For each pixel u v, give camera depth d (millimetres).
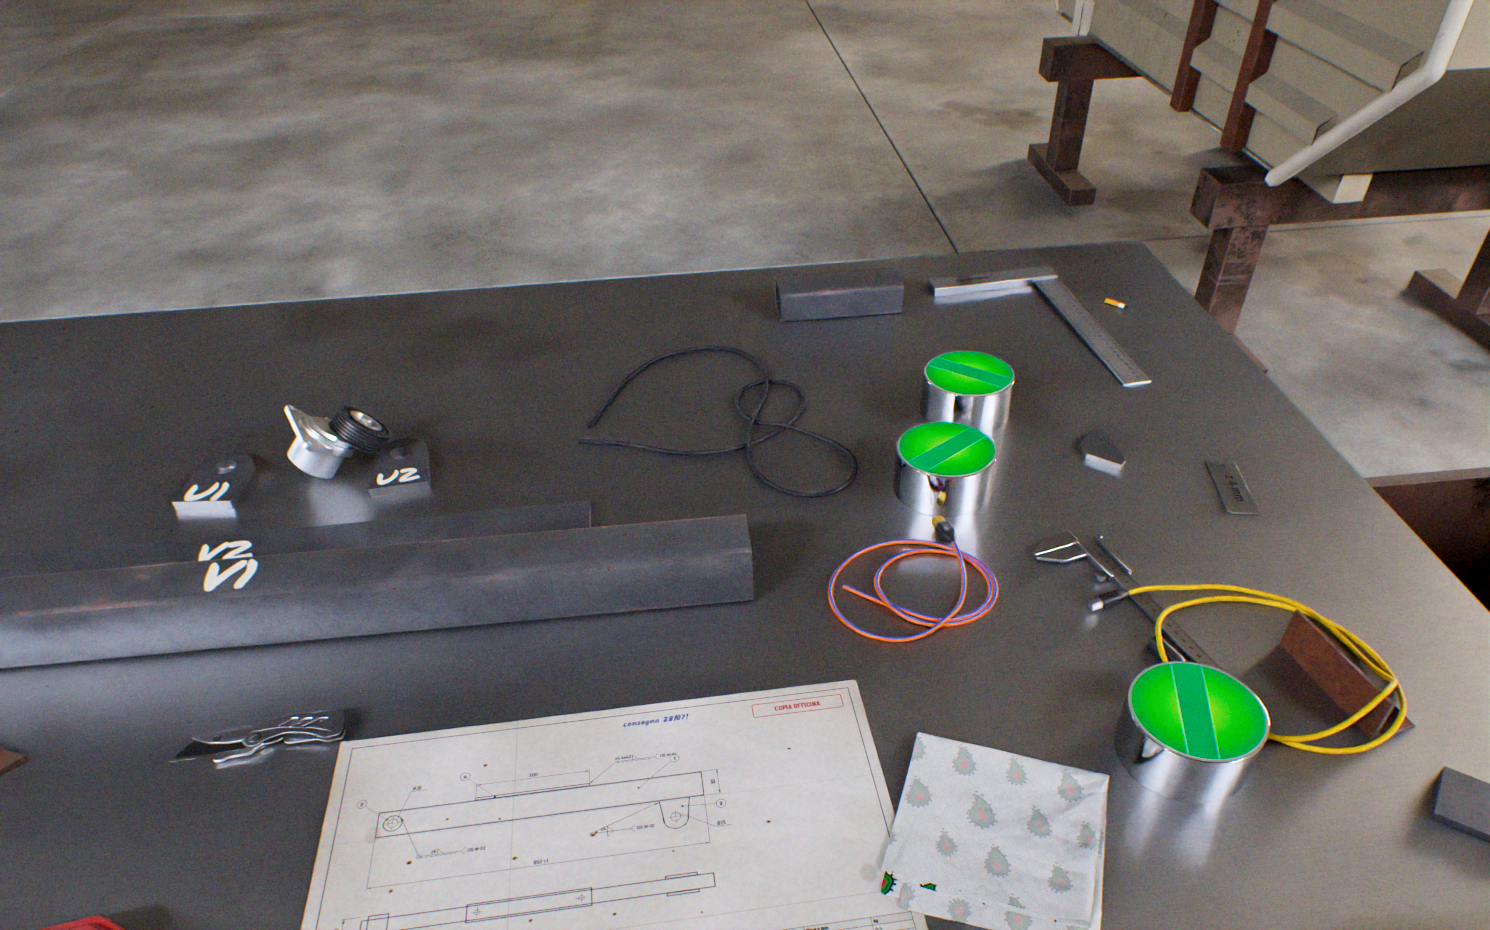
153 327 1337
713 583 885
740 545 873
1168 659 833
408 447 1093
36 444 1134
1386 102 1987
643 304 1348
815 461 1069
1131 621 877
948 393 1072
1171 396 1144
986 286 1345
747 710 813
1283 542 950
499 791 760
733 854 714
